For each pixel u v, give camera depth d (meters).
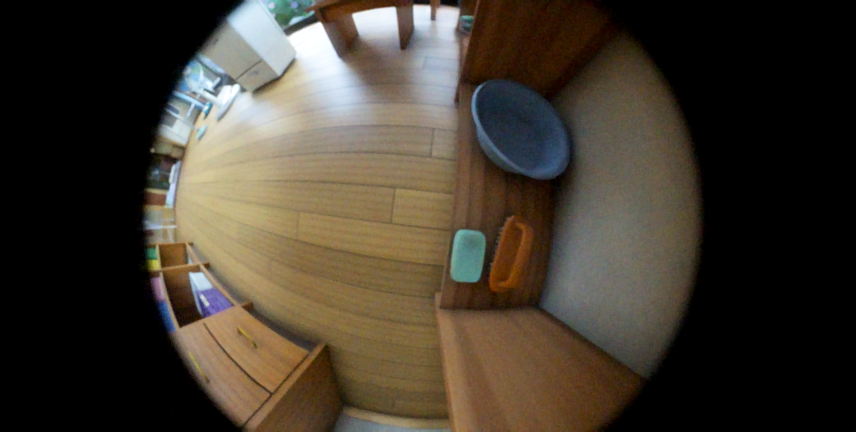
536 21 0.090
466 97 0.315
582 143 0.208
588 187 0.205
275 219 0.394
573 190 0.248
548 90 0.249
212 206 0.396
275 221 0.394
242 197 0.397
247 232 0.392
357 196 0.396
